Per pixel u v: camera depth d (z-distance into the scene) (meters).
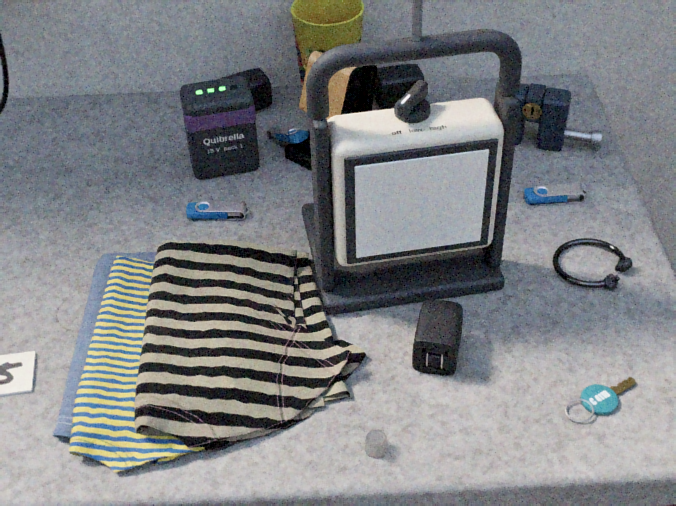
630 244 0.947
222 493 0.746
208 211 0.982
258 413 0.785
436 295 0.890
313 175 0.819
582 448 0.768
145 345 0.812
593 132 1.046
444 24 1.133
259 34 1.133
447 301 0.839
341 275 0.901
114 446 0.769
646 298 0.891
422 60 1.165
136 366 0.815
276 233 0.973
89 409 0.779
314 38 1.047
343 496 0.747
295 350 0.834
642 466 0.754
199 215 0.985
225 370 0.799
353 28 1.049
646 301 0.888
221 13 1.113
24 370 0.841
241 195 1.020
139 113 1.141
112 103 1.158
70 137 1.108
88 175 1.053
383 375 0.830
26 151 1.089
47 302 0.907
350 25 1.042
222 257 0.900
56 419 0.803
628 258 0.912
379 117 0.795
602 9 1.128
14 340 0.872
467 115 0.794
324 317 0.871
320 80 0.744
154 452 0.764
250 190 1.026
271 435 0.786
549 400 0.805
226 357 0.809
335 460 0.766
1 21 1.109
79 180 1.047
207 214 0.984
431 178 0.797
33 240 0.974
